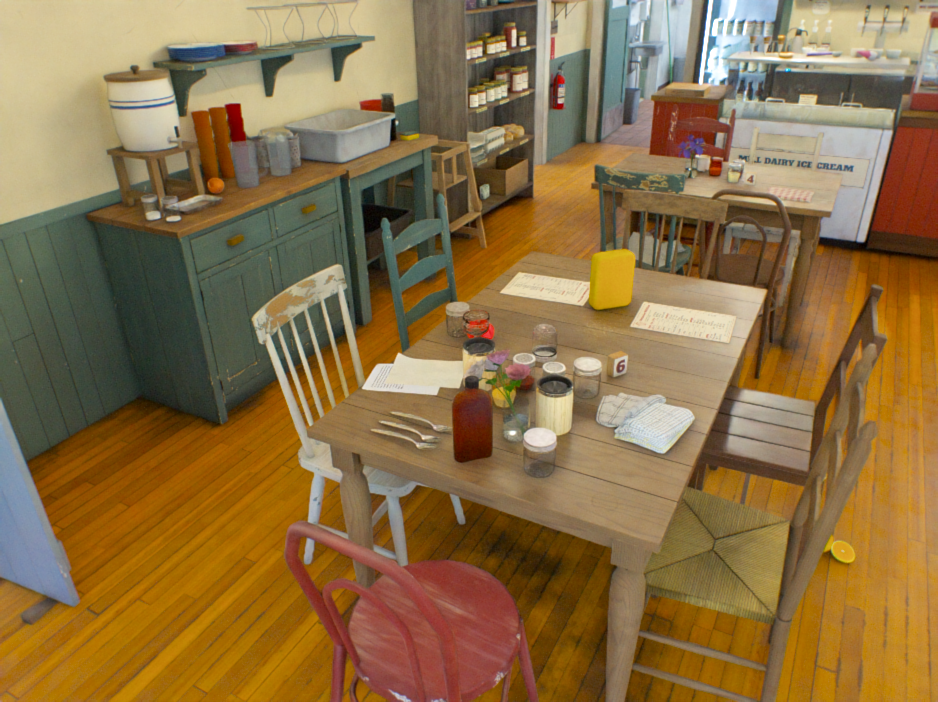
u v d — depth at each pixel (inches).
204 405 124.70
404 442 69.15
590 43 292.90
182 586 92.55
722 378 78.56
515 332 89.11
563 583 91.86
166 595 91.27
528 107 227.50
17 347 111.38
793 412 93.70
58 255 114.11
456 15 179.11
